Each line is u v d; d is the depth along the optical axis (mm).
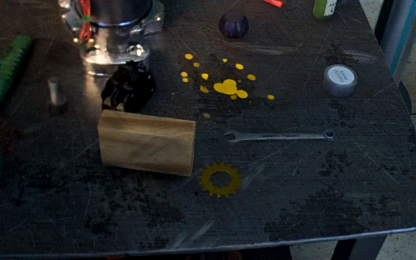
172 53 1095
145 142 838
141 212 826
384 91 1126
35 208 789
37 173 834
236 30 1142
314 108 1057
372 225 888
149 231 805
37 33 1063
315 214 885
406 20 1951
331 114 1054
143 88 959
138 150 850
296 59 1149
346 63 1168
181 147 846
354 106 1080
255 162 939
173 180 881
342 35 1234
